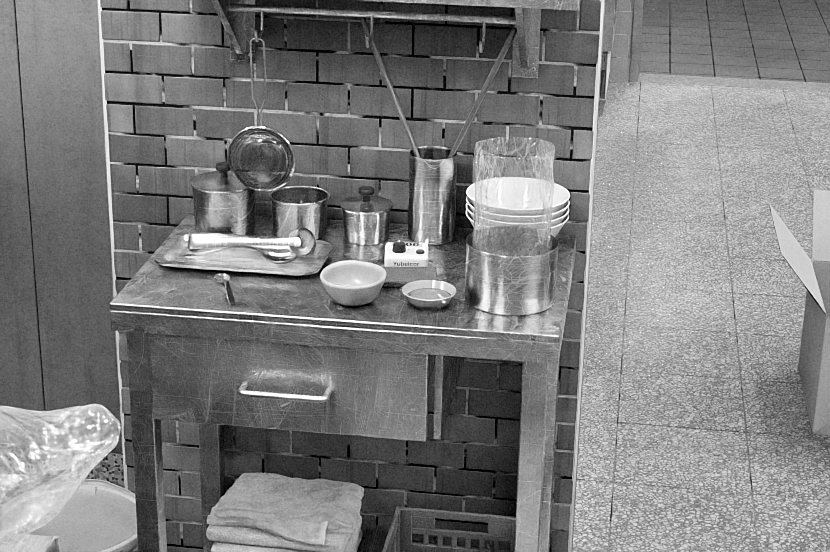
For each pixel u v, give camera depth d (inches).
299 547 110.67
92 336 115.81
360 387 94.65
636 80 276.25
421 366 93.57
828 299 160.89
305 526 110.35
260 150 102.03
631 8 272.17
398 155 107.41
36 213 112.95
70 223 112.83
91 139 110.30
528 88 104.42
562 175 106.21
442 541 114.15
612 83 275.04
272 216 105.71
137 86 108.41
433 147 105.70
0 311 116.23
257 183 106.07
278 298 95.84
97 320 115.28
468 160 106.80
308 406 95.62
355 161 108.02
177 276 98.97
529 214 99.88
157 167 110.34
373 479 116.58
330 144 107.88
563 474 114.14
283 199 107.29
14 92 109.92
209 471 115.50
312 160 108.44
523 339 91.56
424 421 94.82
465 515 113.02
